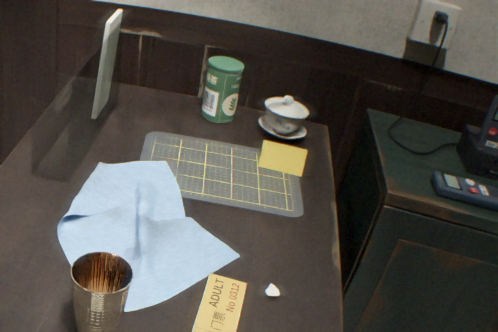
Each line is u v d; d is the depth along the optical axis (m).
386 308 1.012
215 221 0.920
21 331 0.747
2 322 0.759
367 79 1.109
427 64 1.034
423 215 0.874
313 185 1.006
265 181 1.007
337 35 1.077
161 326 0.752
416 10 0.970
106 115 1.188
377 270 0.973
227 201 0.958
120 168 1.031
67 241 0.878
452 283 0.923
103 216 0.925
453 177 0.879
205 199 0.961
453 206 0.848
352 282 1.010
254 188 0.989
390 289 0.984
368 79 1.108
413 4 0.973
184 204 0.953
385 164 0.940
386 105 1.126
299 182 1.012
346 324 1.074
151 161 1.046
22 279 0.819
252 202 0.957
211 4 1.139
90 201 0.951
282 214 0.933
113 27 1.055
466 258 0.882
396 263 0.946
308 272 0.829
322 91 1.167
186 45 1.220
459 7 0.929
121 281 0.728
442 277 0.924
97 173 1.001
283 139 1.130
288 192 0.982
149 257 0.836
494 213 0.838
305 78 1.165
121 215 0.927
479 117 1.052
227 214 0.934
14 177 1.011
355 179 1.123
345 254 1.092
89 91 1.276
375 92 1.119
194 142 1.105
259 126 1.171
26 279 0.819
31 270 0.833
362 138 1.116
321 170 1.047
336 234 0.899
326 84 1.154
